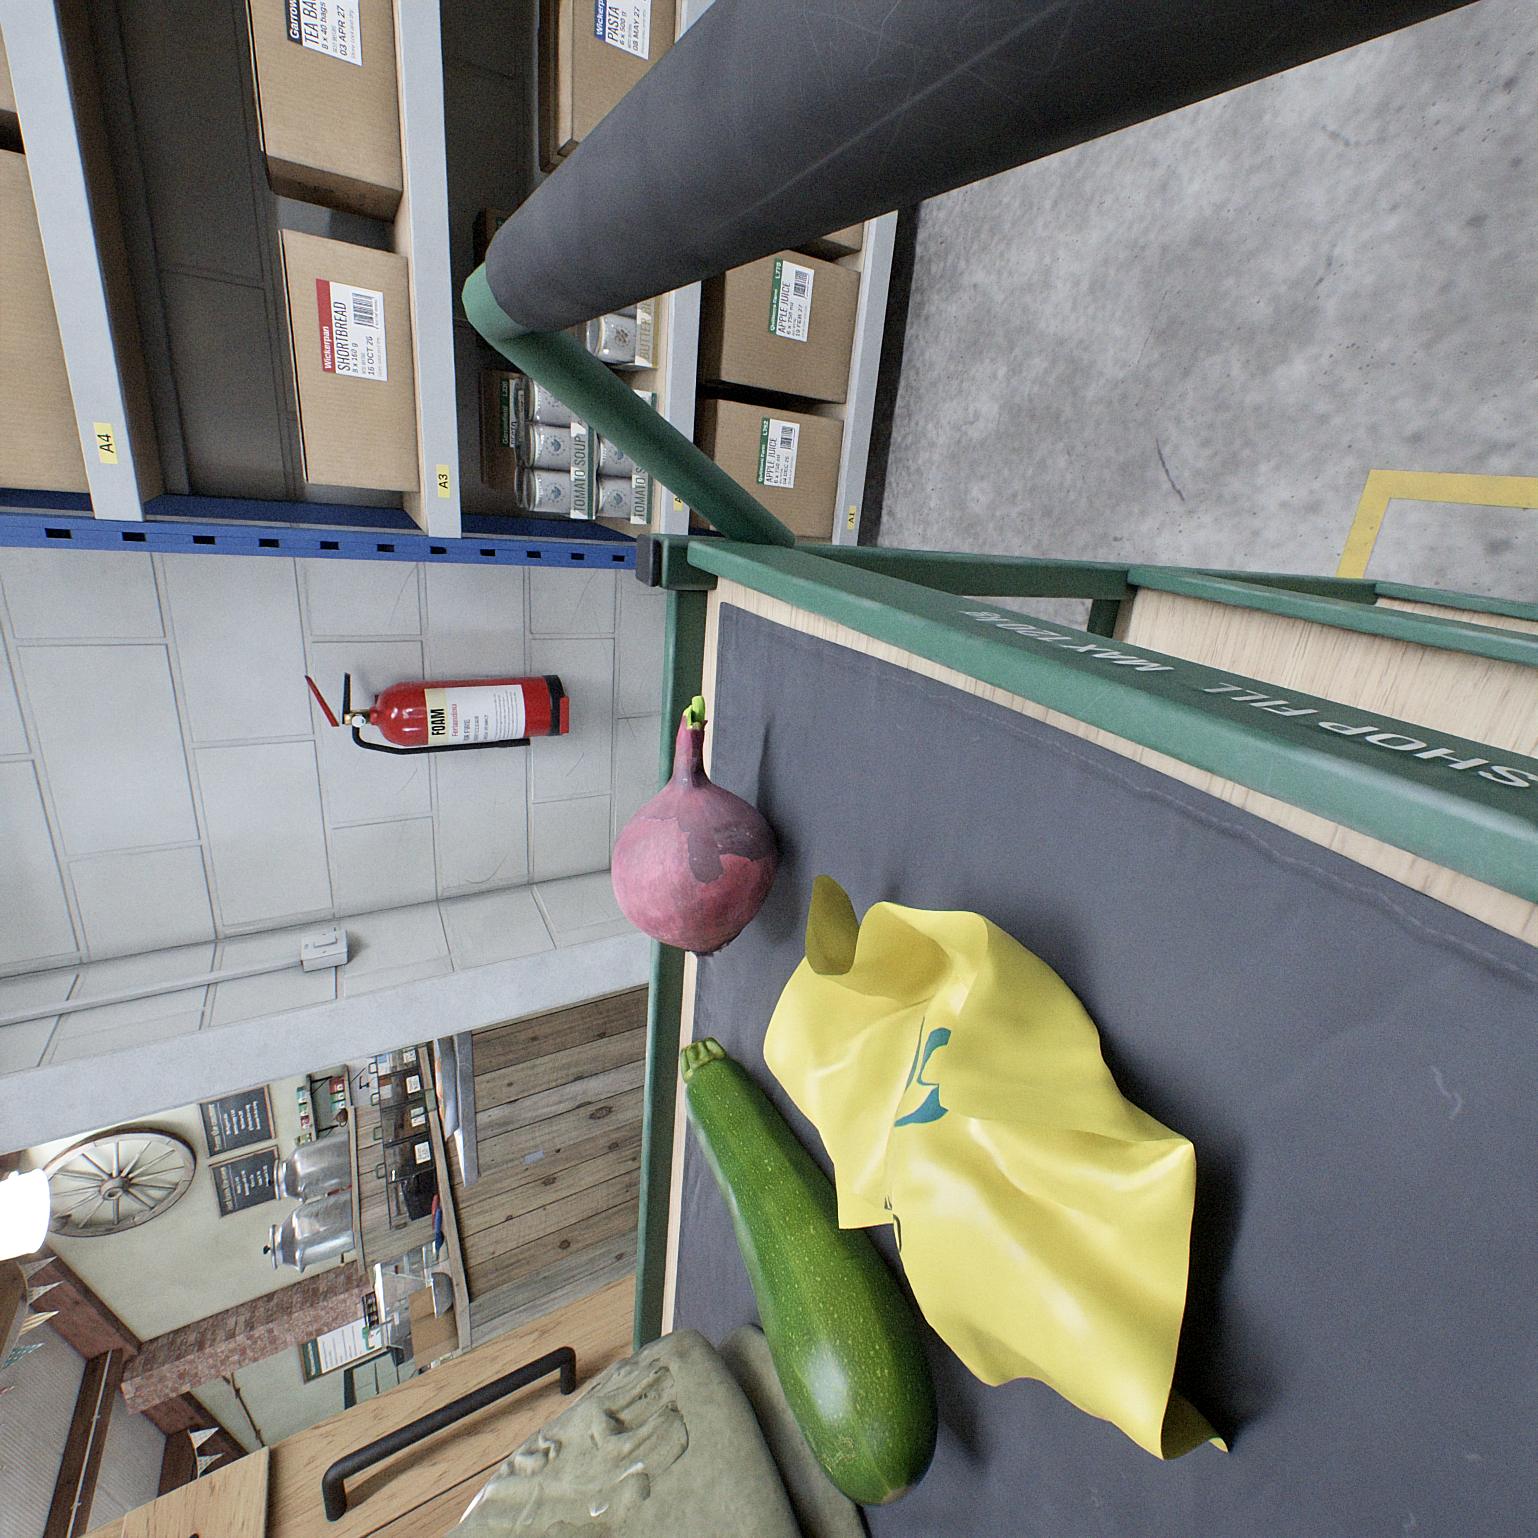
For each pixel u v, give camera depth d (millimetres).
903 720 258
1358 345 906
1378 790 125
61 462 998
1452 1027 133
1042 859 211
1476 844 115
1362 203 891
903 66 73
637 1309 551
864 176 90
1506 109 779
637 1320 554
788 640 321
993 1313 178
